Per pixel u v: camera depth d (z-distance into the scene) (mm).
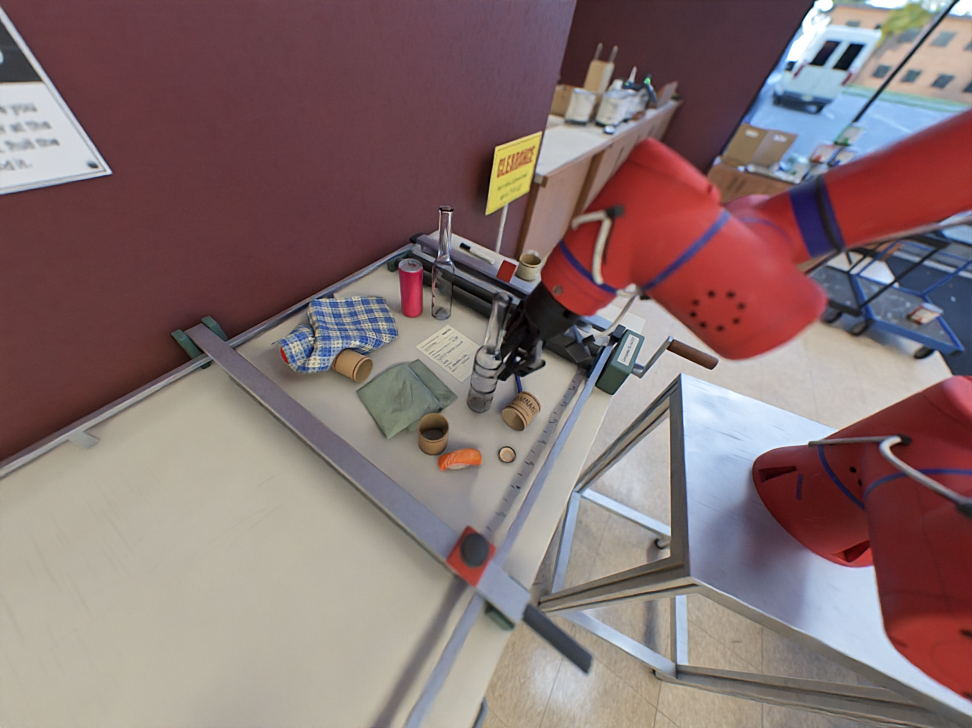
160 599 375
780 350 2273
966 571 288
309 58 529
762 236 307
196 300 564
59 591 371
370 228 820
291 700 333
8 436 448
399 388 589
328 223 711
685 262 294
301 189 624
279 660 352
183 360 594
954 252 3574
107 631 353
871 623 455
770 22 3358
